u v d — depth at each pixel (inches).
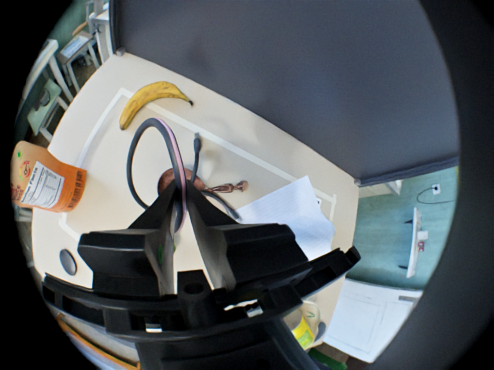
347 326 34.07
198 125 11.69
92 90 6.46
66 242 3.72
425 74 5.84
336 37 6.53
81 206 5.49
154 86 8.90
